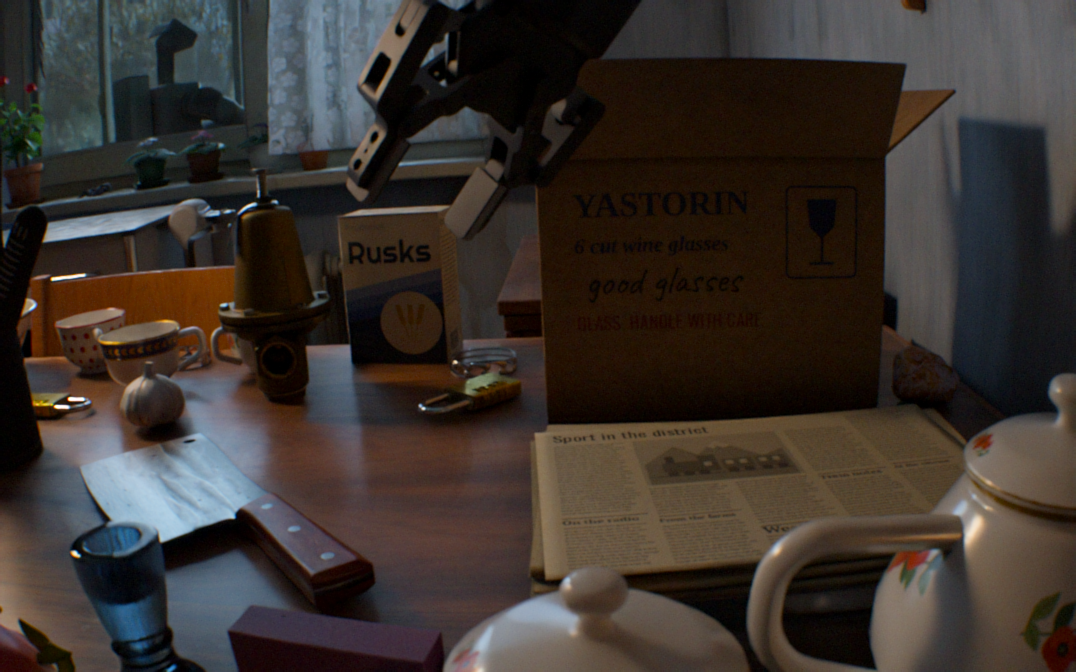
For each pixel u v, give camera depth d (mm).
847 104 561
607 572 239
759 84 554
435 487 570
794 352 650
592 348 661
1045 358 607
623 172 624
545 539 449
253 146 1947
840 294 636
